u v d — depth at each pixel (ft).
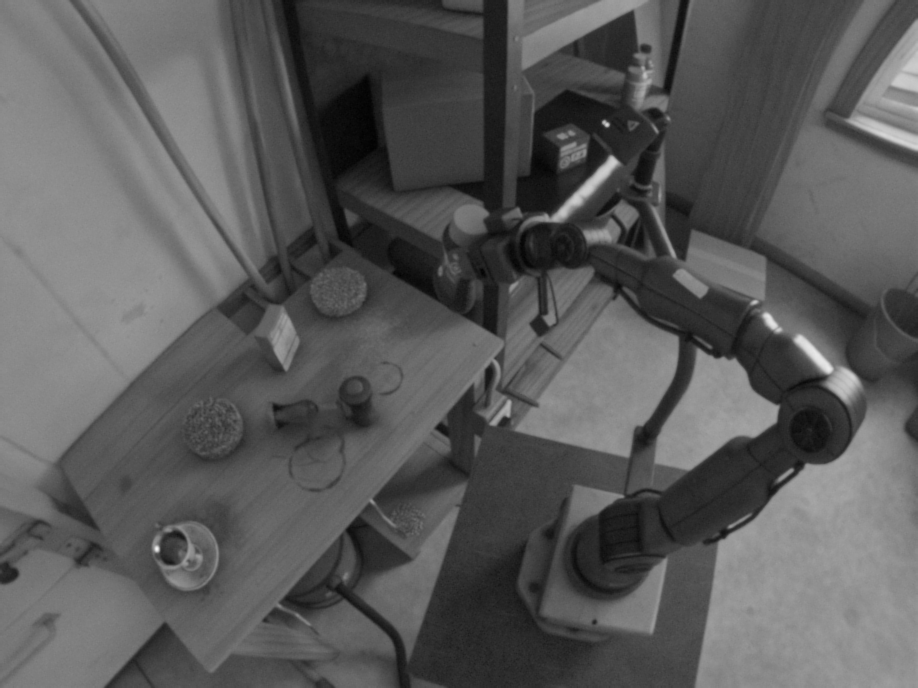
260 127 2.950
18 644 3.010
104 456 2.836
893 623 4.280
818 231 6.486
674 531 1.602
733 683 4.096
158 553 2.270
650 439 2.556
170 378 3.185
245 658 4.435
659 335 6.677
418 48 2.256
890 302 5.770
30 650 3.123
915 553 4.663
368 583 4.978
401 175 3.493
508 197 2.695
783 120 5.353
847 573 4.605
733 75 5.849
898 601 4.394
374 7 2.354
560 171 3.684
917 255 5.529
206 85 2.625
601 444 5.822
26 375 2.433
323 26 2.510
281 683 4.300
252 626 2.302
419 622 4.732
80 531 2.922
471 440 4.366
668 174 7.777
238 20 2.378
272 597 2.383
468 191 3.591
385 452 2.873
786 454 1.243
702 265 6.302
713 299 1.365
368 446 2.896
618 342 6.634
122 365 3.090
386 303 3.493
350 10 2.352
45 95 1.882
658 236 2.283
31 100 1.847
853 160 5.405
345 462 2.841
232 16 2.358
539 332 2.105
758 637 4.337
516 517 2.988
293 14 2.559
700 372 6.319
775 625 4.385
